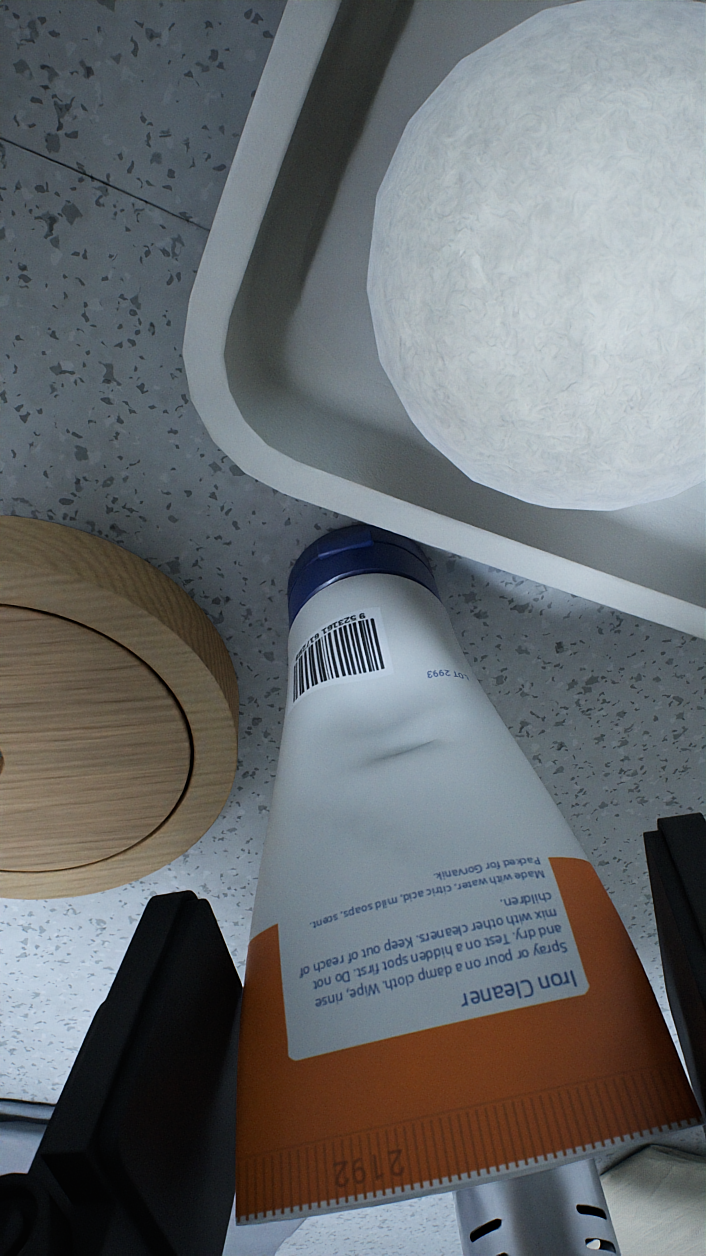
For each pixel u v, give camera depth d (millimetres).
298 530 188
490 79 101
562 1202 293
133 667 183
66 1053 298
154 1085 95
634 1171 393
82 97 138
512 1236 287
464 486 167
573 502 124
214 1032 113
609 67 94
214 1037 113
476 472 126
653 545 185
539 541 165
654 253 94
